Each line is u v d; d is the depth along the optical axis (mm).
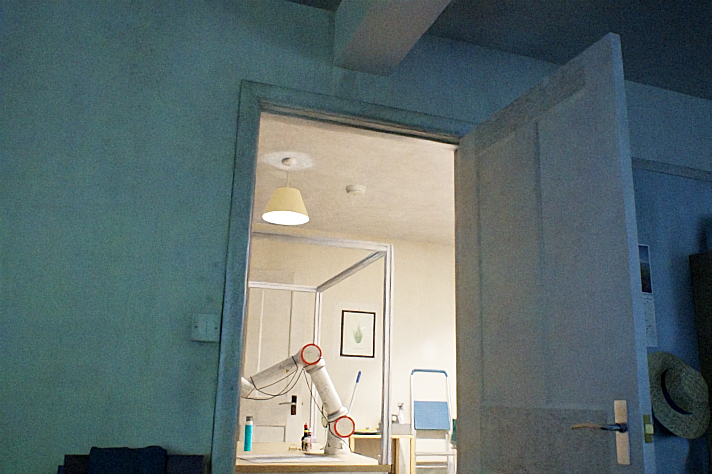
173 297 1962
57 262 1874
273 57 2263
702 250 2737
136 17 2127
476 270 2210
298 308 5047
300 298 5069
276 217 3932
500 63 2601
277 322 5010
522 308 1936
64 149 1953
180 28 2170
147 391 1876
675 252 2686
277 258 5334
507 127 2131
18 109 1934
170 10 2173
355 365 5348
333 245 3154
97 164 1976
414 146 3638
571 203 1795
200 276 2004
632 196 1602
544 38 2520
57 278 1864
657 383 2428
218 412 1910
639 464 1445
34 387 1780
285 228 5417
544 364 1810
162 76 2111
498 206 2147
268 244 5335
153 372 1894
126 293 1919
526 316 1913
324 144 3648
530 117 2013
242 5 2269
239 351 1979
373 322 5477
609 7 2308
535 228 1922
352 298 5475
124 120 2035
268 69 2246
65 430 1781
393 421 5153
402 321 5581
